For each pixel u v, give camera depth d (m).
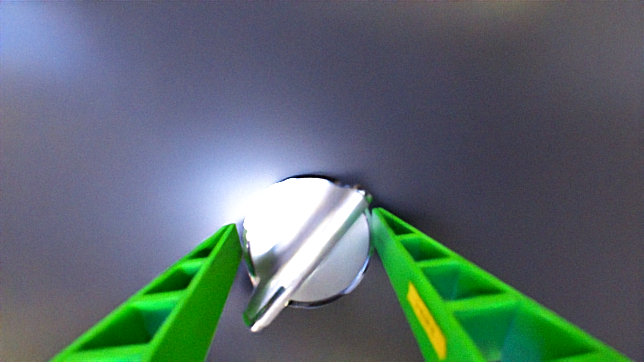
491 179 0.115
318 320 0.106
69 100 0.101
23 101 0.099
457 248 0.112
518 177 0.116
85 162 0.101
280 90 0.108
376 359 0.107
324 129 0.109
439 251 0.067
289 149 0.108
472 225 0.113
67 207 0.099
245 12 0.108
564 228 0.117
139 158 0.102
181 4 0.106
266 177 0.106
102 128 0.102
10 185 0.098
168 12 0.105
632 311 0.118
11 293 0.097
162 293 0.056
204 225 0.104
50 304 0.098
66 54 0.101
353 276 0.096
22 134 0.099
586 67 0.121
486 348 0.052
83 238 0.100
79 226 0.100
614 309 0.117
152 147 0.103
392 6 0.114
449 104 0.114
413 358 0.109
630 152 0.121
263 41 0.108
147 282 0.101
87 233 0.100
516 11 0.119
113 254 0.100
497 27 0.118
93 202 0.100
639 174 0.121
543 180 0.117
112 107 0.102
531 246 0.115
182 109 0.105
